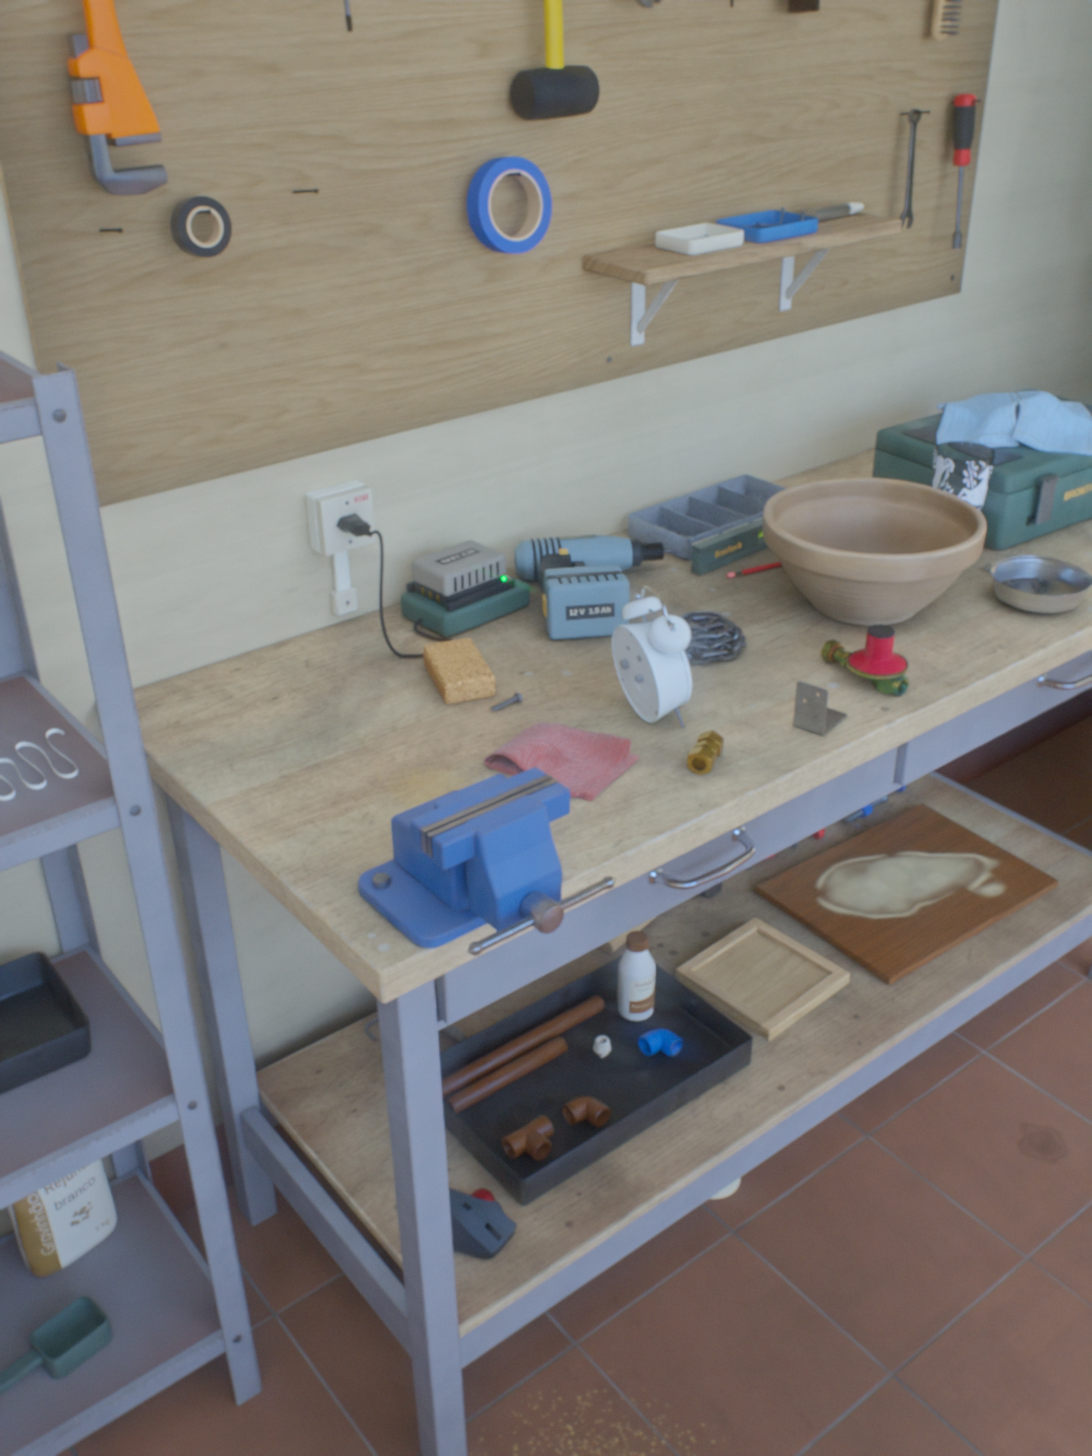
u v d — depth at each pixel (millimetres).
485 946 1208
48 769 1425
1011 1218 2093
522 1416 1829
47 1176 1500
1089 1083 2330
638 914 1552
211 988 1865
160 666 1734
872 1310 1960
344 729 1626
